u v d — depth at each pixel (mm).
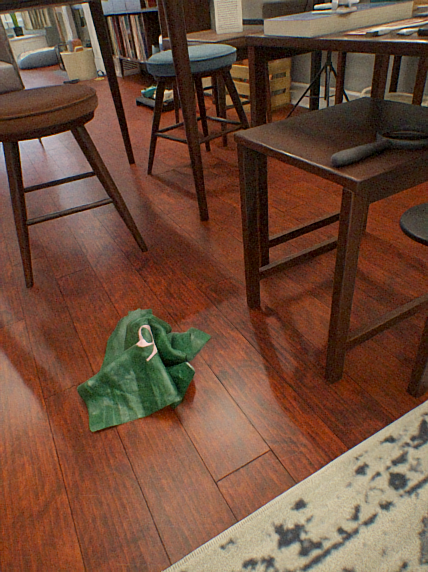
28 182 1891
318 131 696
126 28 3490
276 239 1045
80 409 786
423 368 674
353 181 524
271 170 1666
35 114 955
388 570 515
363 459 636
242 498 615
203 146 2027
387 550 533
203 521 594
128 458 691
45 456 712
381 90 964
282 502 599
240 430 709
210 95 2891
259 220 983
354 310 925
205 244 1242
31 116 957
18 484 675
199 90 1702
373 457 637
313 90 2025
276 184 1546
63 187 1785
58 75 4926
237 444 688
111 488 651
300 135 690
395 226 1200
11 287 1171
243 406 749
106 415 761
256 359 838
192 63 1377
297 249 1160
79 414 777
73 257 1271
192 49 1478
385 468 620
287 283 1036
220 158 1855
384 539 544
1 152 2373
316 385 768
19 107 963
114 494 642
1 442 746
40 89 1118
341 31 645
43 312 1055
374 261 1069
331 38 597
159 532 589
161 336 811
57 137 2505
